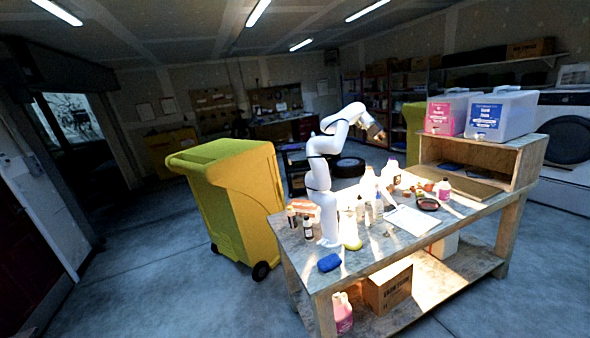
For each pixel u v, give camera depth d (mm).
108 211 4366
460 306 1763
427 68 3918
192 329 1891
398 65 4507
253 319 1899
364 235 1314
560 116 2424
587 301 1670
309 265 1157
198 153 2063
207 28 3033
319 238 1345
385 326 1487
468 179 1711
